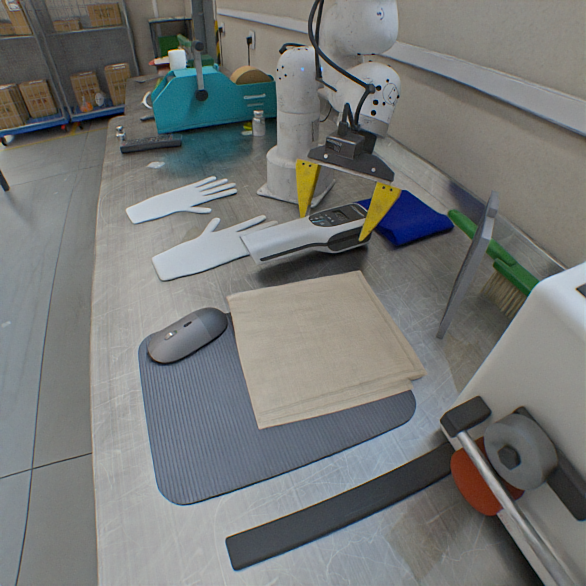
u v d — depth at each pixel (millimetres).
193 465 333
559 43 403
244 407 383
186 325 435
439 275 550
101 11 2882
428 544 282
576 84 399
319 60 547
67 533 886
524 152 505
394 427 366
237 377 411
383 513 305
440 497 313
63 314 1510
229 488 318
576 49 388
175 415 373
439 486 321
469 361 432
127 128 1042
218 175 784
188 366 420
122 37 3261
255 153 873
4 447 1054
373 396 392
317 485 326
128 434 358
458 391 401
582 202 437
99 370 415
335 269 557
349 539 289
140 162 846
